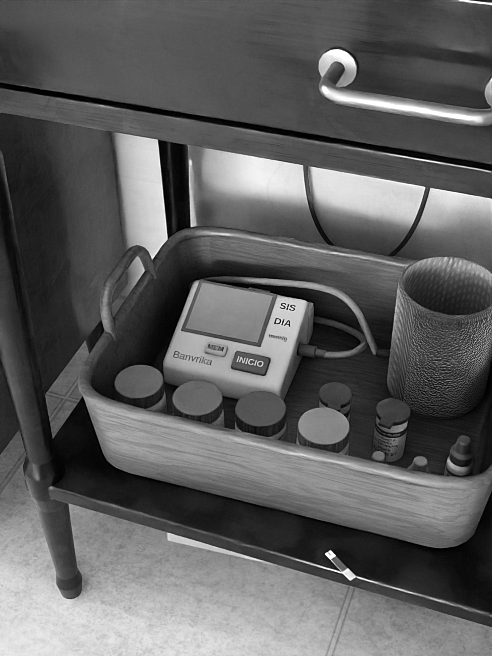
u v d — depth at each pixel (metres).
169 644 0.967
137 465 0.872
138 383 0.866
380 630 0.977
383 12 0.490
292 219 1.107
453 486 0.750
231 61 0.538
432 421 0.930
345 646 0.964
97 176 1.092
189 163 1.108
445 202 1.023
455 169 0.532
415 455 0.897
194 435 0.812
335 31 0.506
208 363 0.943
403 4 0.484
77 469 0.896
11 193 0.925
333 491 0.806
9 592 1.016
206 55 0.541
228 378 0.935
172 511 0.857
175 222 1.065
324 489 0.808
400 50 0.500
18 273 0.734
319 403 0.889
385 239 1.080
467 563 0.811
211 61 0.542
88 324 1.155
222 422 0.862
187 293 1.055
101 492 0.874
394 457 0.886
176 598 1.009
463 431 0.920
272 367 0.932
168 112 0.579
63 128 0.993
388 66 0.508
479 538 0.831
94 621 0.988
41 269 1.015
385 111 0.484
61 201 1.024
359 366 0.991
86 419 0.945
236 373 0.934
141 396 0.853
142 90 0.571
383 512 0.804
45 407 0.835
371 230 1.079
